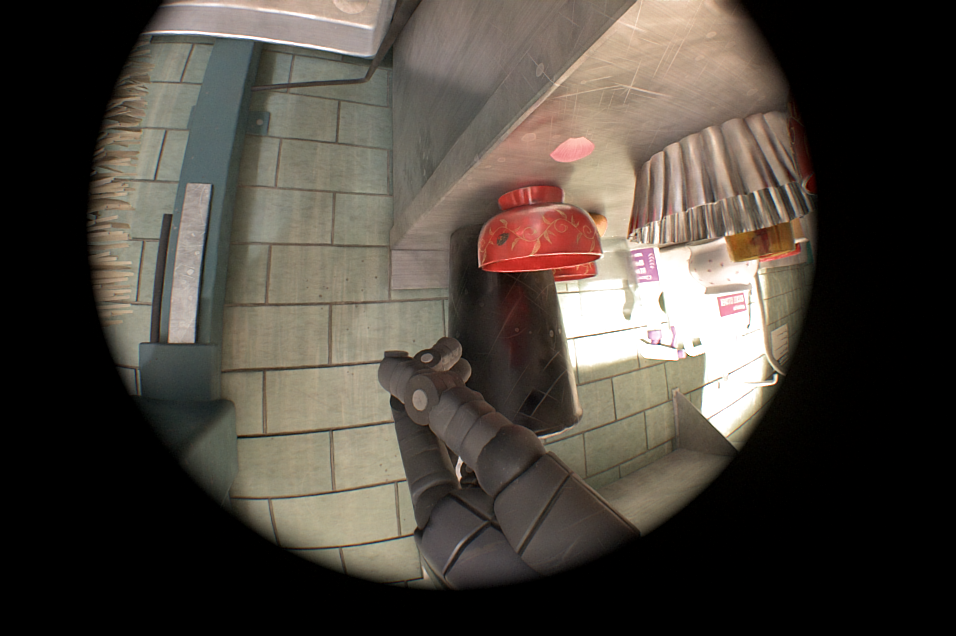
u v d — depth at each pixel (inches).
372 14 22.24
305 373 18.89
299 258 20.59
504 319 14.86
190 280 15.33
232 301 18.42
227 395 16.93
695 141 8.44
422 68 16.98
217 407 12.62
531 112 7.40
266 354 18.36
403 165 20.34
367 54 22.69
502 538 2.83
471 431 3.65
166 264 15.31
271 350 18.52
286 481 16.71
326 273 20.96
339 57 25.71
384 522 17.90
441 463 3.95
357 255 22.02
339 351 19.97
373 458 18.87
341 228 22.14
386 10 19.18
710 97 6.87
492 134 8.86
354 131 24.43
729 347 25.29
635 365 28.54
